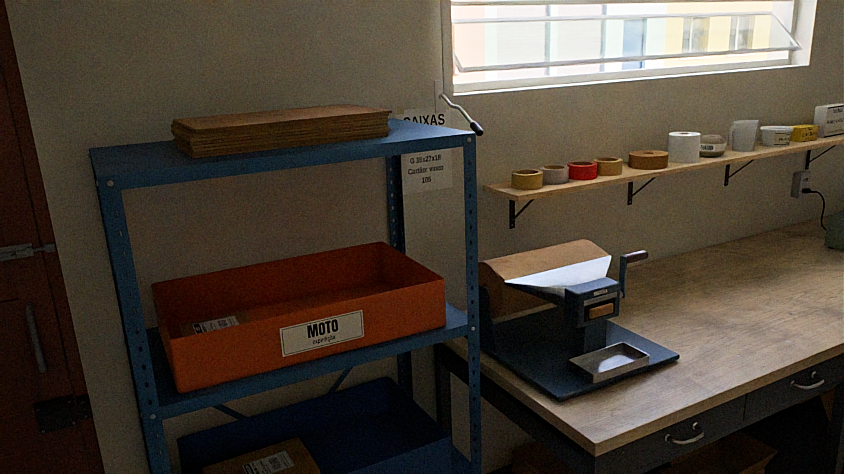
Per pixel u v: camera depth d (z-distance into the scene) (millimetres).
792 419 2693
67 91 1533
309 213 1891
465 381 2045
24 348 1617
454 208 2126
